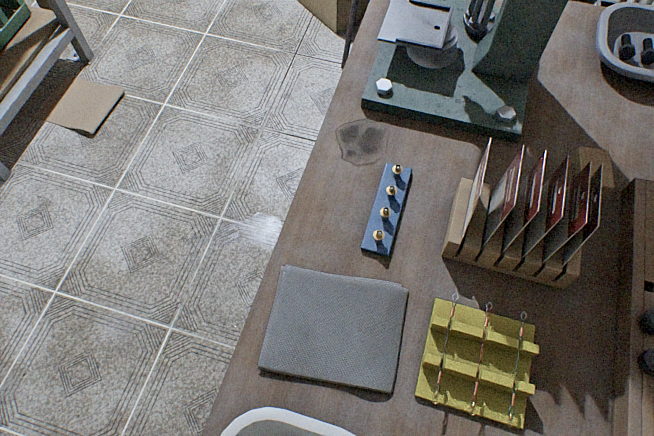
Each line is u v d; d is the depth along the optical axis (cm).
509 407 42.6
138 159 154.6
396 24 57.8
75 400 122.0
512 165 44.1
